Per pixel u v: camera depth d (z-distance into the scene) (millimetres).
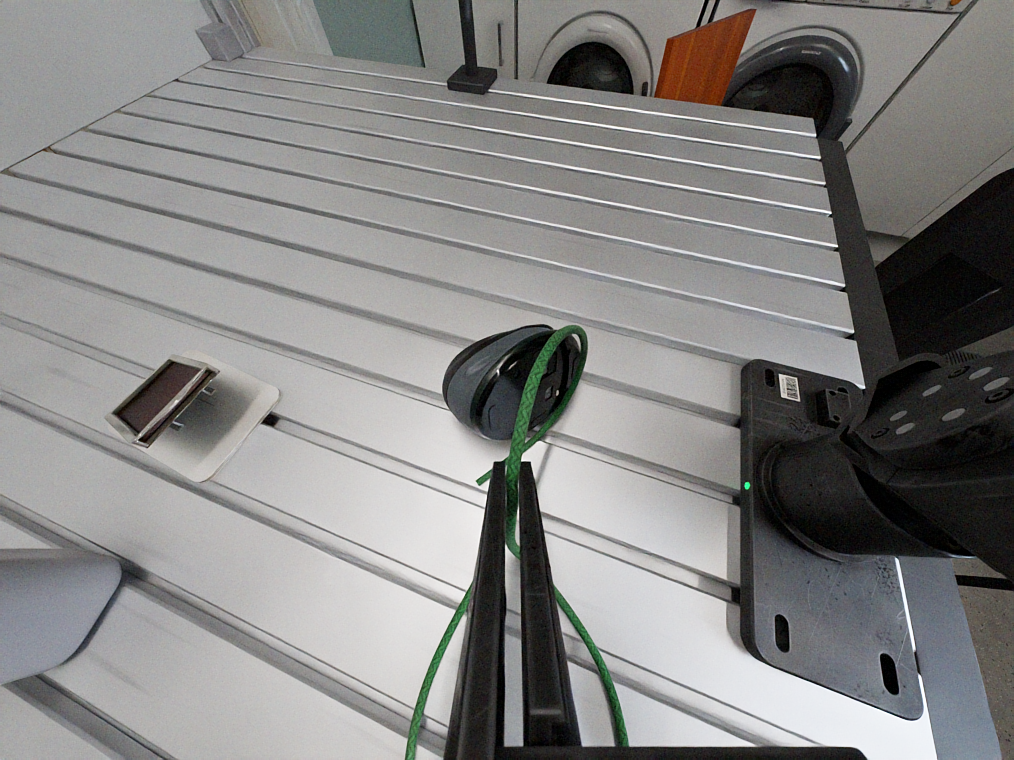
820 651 155
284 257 308
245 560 187
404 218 333
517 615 182
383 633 169
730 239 309
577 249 306
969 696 156
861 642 156
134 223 337
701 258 302
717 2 967
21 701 159
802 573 170
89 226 336
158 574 184
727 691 156
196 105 463
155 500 204
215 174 378
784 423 209
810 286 279
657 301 274
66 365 254
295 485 206
